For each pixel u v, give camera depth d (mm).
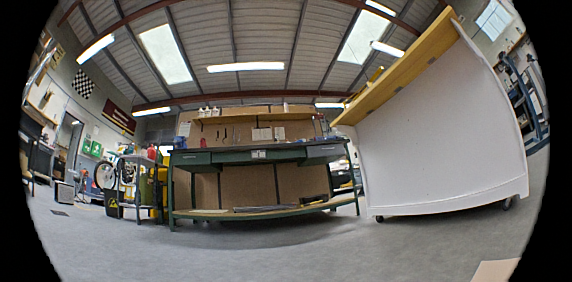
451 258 176
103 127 2578
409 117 742
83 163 1592
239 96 4895
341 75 4852
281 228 1435
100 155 2373
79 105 1412
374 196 1023
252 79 4677
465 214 348
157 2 1447
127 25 1540
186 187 1859
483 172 258
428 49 434
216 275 457
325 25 2987
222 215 1254
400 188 794
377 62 4175
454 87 414
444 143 508
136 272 252
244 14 2535
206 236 1104
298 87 5359
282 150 1593
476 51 198
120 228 668
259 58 3885
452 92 432
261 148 1521
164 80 3762
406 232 587
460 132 409
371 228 885
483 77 225
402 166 796
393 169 870
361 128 1203
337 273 436
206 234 1173
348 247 680
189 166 1394
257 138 2247
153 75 3254
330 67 4370
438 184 524
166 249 625
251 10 2469
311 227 1325
